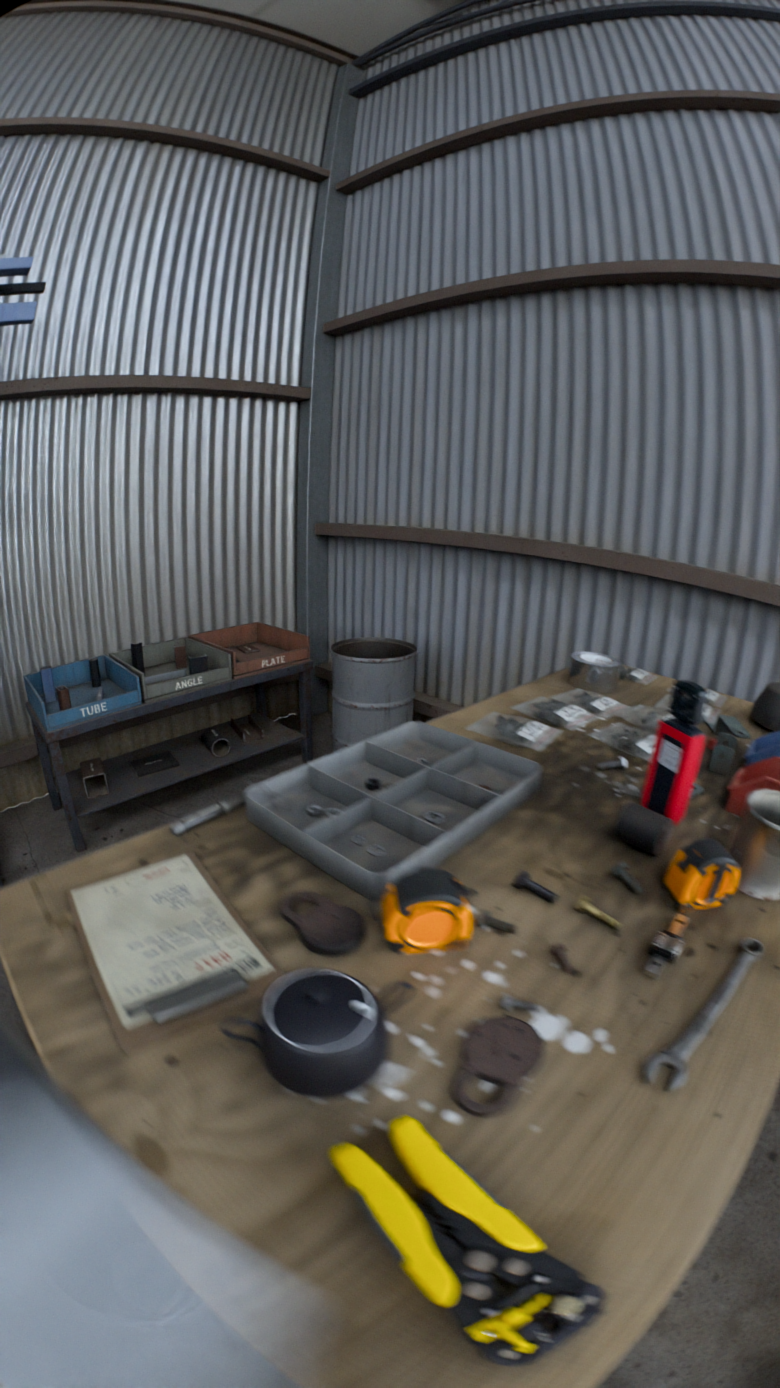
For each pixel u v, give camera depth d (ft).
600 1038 1.241
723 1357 0.891
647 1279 0.555
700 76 1.921
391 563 8.876
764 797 1.891
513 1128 1.000
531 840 2.161
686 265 3.927
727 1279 1.573
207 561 8.393
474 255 5.933
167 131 3.821
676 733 2.095
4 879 5.338
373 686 7.463
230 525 8.504
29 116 2.033
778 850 1.649
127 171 4.130
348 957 1.545
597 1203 0.776
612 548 6.307
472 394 6.898
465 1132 0.996
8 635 6.218
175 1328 1.379
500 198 5.198
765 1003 1.259
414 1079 1.144
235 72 3.671
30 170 2.948
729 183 3.083
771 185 2.691
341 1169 0.844
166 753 7.706
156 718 8.192
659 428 5.353
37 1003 1.174
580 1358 0.393
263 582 9.404
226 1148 0.903
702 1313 1.362
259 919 1.672
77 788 6.649
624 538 6.115
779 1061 1.044
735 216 3.347
